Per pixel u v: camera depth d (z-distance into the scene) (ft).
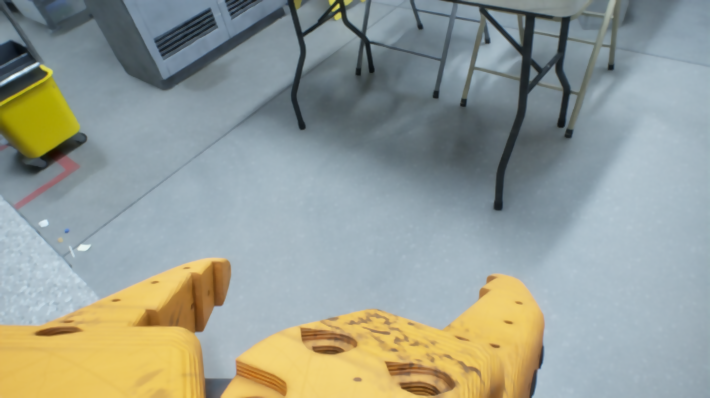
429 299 4.441
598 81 6.283
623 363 3.743
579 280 4.314
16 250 1.358
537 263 4.513
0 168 7.267
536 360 0.274
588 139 5.557
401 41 7.889
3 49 6.409
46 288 1.235
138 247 5.560
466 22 7.974
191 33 8.387
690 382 3.560
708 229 4.451
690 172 4.961
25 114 6.449
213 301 0.371
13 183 6.922
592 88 6.202
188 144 6.849
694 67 6.157
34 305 1.200
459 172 5.534
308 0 9.704
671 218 4.606
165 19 7.478
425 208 5.235
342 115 6.707
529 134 5.787
